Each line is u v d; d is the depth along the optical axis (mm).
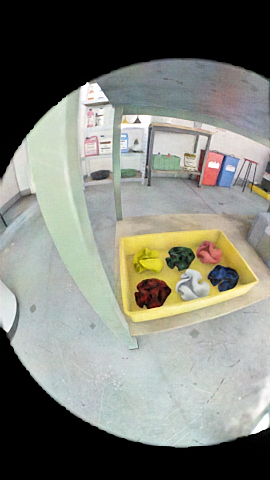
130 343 436
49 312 520
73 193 98
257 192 2633
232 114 394
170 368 485
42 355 355
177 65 113
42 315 492
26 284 570
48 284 628
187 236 666
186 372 480
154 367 479
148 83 196
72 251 132
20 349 311
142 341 555
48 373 309
